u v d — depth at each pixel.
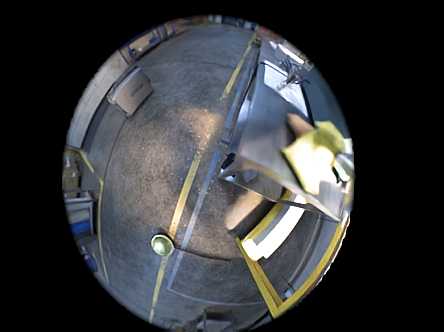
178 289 0.767
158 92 1.020
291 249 0.804
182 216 0.872
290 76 0.139
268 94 0.159
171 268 0.808
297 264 0.760
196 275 0.801
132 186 0.899
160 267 0.805
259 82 0.163
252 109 0.153
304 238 0.809
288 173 0.142
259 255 0.682
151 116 0.977
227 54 1.140
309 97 0.140
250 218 0.865
